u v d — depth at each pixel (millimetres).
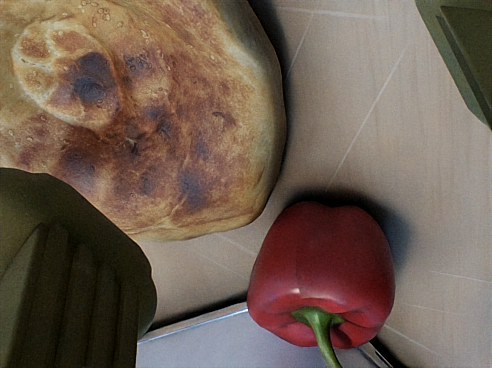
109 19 317
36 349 78
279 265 351
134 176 367
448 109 331
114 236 101
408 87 329
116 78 352
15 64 359
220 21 287
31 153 380
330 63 332
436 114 335
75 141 380
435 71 319
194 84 326
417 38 311
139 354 511
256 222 423
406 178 367
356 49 323
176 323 502
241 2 301
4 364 75
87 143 379
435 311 434
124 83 347
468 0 69
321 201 396
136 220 380
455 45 69
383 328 460
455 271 405
